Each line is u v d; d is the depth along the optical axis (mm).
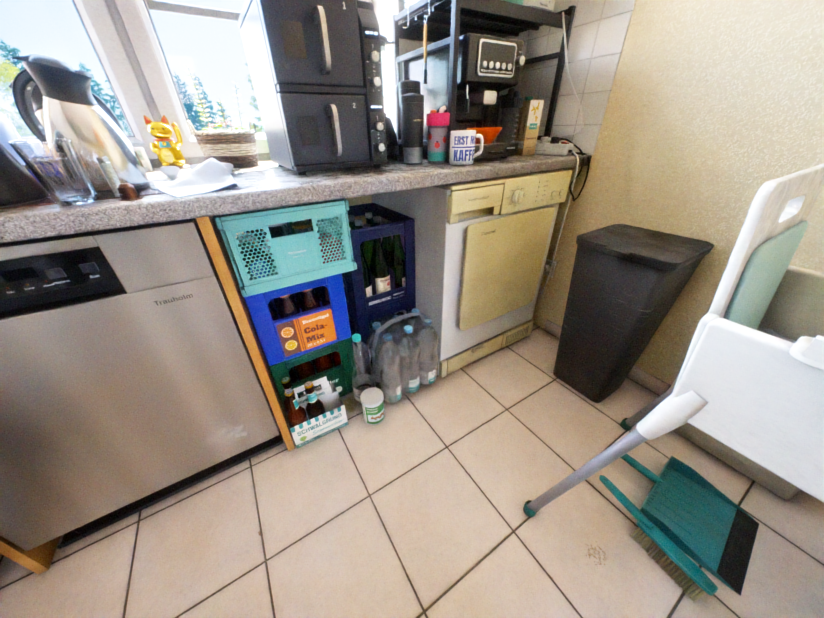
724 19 810
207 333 729
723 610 687
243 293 821
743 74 809
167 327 678
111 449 730
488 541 807
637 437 585
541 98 1281
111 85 982
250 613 698
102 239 558
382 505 889
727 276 441
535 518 852
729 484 921
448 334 1220
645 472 905
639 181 1072
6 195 517
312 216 827
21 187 535
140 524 863
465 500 896
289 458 1023
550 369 1366
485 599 709
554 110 1213
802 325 606
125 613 705
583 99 1147
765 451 441
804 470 412
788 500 880
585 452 1018
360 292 1115
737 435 463
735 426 462
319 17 662
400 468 984
